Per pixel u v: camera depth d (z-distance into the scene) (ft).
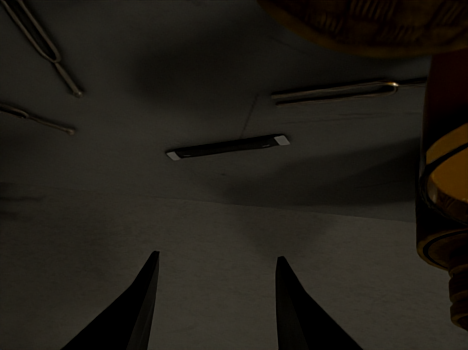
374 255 1.757
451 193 0.603
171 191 1.591
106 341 0.490
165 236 1.932
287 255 1.805
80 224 2.027
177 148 1.312
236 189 1.483
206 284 1.784
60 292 1.854
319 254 1.789
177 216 1.980
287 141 1.153
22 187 2.193
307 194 1.423
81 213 2.060
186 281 1.802
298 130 1.123
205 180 1.465
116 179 1.584
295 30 0.332
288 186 1.398
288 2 0.298
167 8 0.855
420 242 0.993
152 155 1.378
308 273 1.752
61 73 1.064
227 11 0.835
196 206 1.996
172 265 1.850
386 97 0.962
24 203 2.137
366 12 0.283
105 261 1.904
